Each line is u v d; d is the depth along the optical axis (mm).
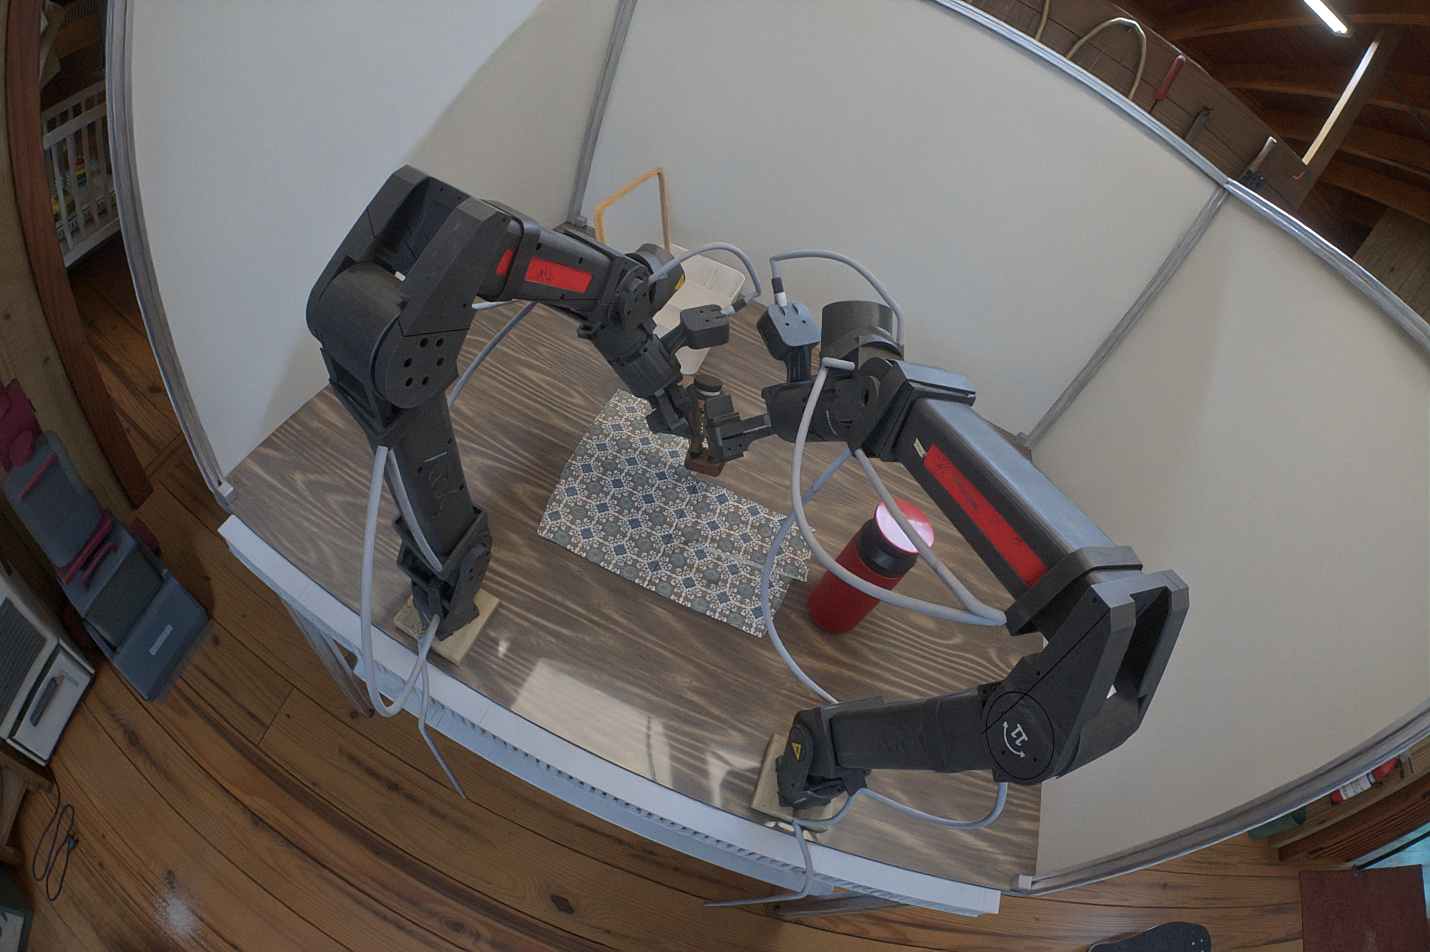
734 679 630
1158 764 501
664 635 634
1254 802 346
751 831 521
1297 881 1545
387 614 512
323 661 821
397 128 545
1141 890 1393
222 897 581
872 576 628
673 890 1071
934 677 730
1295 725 361
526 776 942
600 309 467
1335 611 372
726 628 671
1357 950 1275
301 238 486
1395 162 1437
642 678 590
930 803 603
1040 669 264
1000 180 908
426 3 453
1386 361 389
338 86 416
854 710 446
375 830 884
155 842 547
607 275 451
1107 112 776
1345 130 1038
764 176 1012
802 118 926
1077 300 1002
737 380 986
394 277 272
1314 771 304
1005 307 1054
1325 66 1467
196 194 311
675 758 544
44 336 507
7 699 306
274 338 511
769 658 665
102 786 520
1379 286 396
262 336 490
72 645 578
